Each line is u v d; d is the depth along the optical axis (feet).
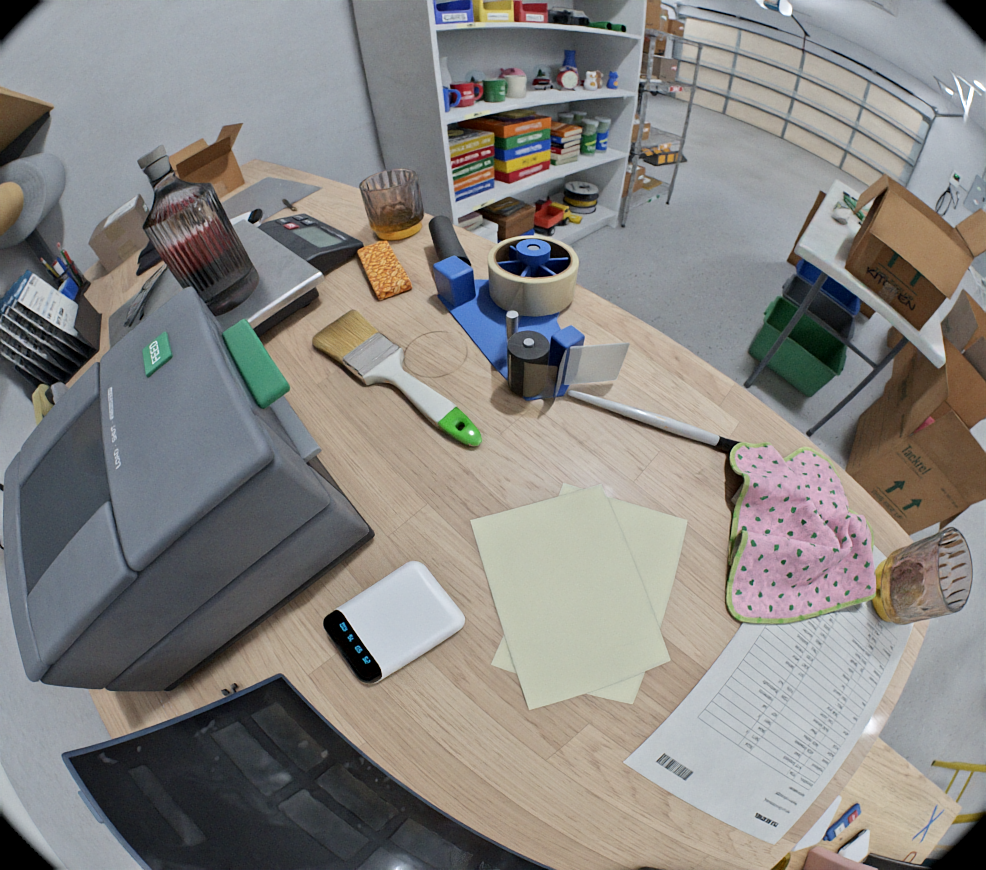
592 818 0.539
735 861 0.362
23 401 1.132
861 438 3.950
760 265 6.259
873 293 2.331
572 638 0.794
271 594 0.737
